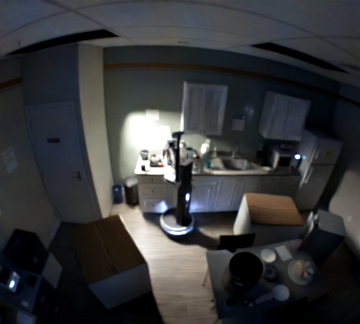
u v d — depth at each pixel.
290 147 3.106
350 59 0.838
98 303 1.735
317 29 0.584
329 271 2.158
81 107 1.928
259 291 1.417
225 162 3.344
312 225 2.050
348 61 0.920
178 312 1.791
